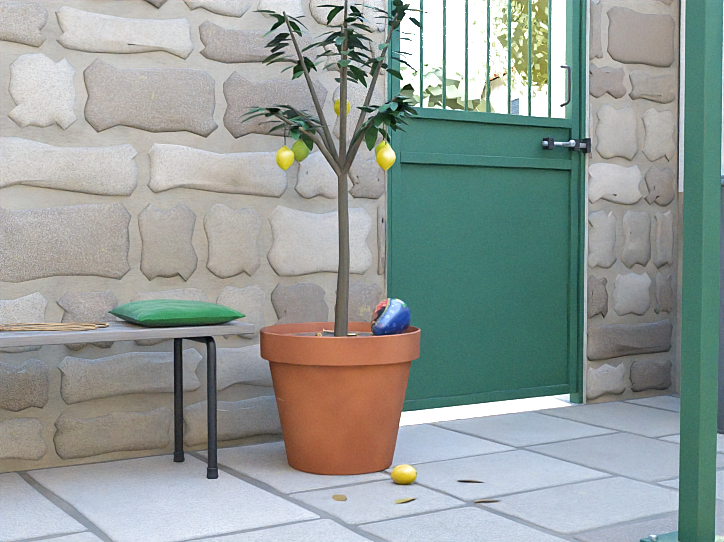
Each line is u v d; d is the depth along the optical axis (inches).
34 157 124.17
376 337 119.15
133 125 130.78
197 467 126.43
